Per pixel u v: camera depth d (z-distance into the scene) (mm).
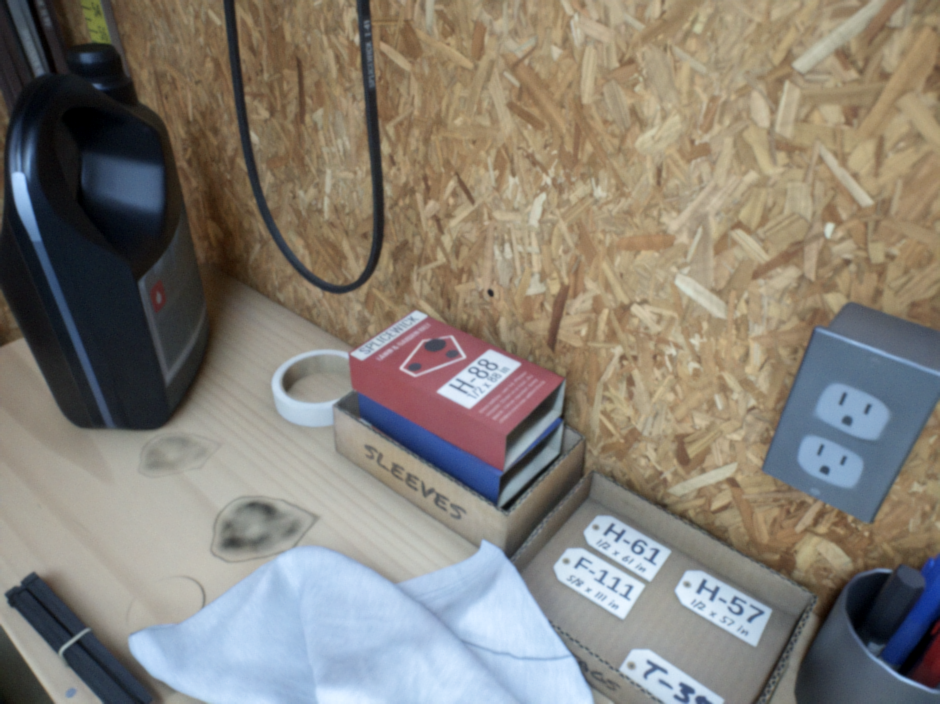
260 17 632
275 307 844
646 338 507
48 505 589
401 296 682
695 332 477
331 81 608
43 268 551
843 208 379
